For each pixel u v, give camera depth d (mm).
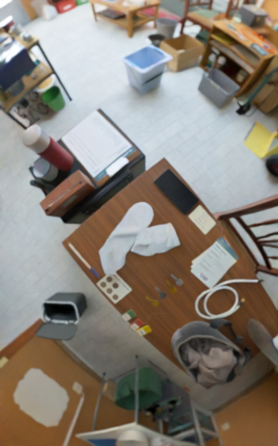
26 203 1333
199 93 1361
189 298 562
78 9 1451
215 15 924
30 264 1314
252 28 929
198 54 1220
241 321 556
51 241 1320
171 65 1342
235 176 1331
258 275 1300
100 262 568
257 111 1354
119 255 563
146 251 564
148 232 566
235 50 917
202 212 571
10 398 500
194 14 937
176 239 549
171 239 546
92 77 1375
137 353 1282
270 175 1330
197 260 565
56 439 438
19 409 477
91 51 1393
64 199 588
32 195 1335
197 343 494
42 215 1328
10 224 1327
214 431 925
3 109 910
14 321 1294
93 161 707
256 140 1337
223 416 1069
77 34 1413
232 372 467
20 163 1347
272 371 1215
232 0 724
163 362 1276
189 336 469
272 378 1138
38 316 1297
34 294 1304
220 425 968
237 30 793
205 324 518
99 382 1196
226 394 1248
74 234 571
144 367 1254
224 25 794
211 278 562
